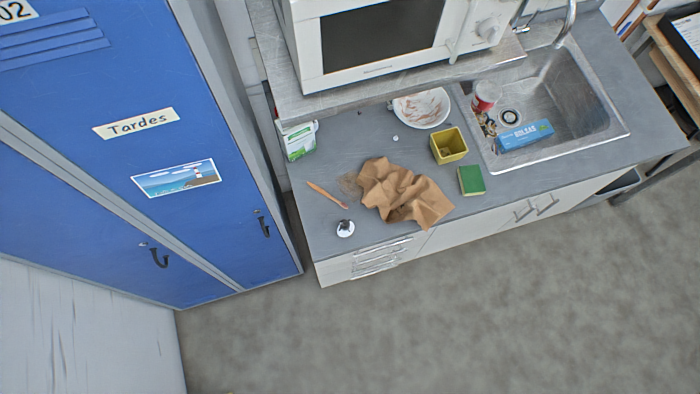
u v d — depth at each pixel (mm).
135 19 488
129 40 512
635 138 1352
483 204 1265
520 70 1570
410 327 2001
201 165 829
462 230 1686
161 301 1701
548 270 2105
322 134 1344
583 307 2042
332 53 783
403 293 2057
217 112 694
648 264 2121
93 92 571
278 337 1978
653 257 2134
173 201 936
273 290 2055
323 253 1207
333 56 791
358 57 817
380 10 720
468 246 2144
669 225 2196
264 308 2024
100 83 560
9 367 925
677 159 2333
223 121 722
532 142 1517
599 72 1442
